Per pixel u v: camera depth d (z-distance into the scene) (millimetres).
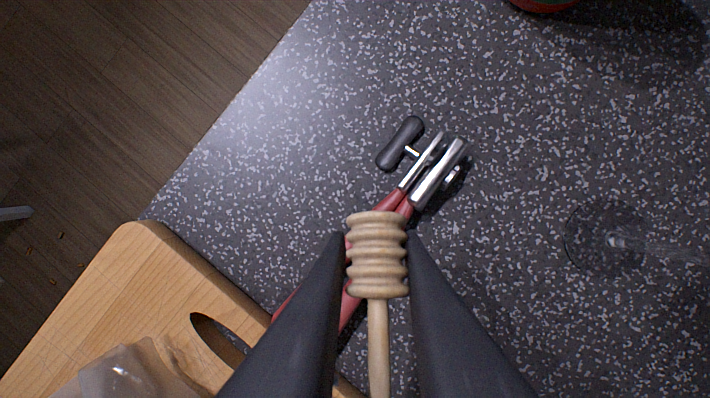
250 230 237
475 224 225
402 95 228
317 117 233
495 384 57
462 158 214
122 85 1192
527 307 223
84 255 1206
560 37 220
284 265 235
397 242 95
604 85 219
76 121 1206
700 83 214
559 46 221
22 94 1221
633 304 218
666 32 216
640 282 217
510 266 224
